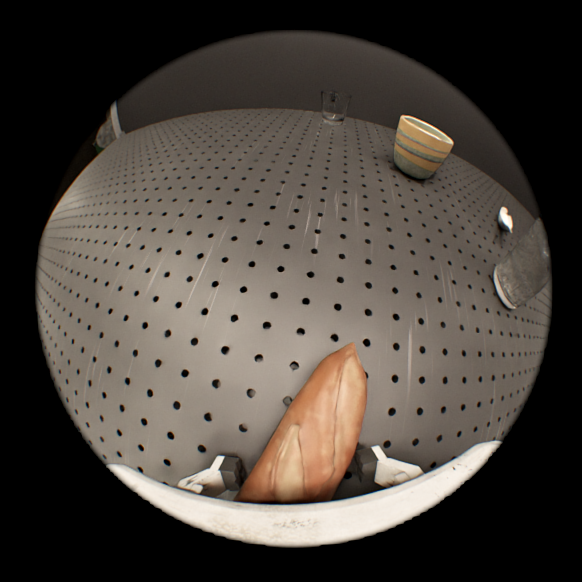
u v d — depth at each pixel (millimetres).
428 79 215
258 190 224
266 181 233
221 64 275
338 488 95
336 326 152
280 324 151
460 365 137
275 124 338
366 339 150
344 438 90
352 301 162
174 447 102
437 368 137
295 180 236
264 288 165
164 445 102
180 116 418
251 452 108
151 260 173
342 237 200
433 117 316
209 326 148
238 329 148
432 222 218
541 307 169
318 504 50
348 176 248
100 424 95
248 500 71
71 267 166
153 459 93
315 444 86
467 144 332
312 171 248
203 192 222
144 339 138
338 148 290
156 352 134
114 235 189
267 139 297
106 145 839
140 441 99
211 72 296
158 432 106
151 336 140
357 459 91
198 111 410
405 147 223
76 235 193
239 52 243
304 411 99
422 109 310
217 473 78
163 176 244
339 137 317
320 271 174
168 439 105
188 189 225
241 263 175
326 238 192
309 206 213
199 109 404
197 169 249
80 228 200
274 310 156
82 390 105
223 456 95
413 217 218
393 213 217
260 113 382
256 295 161
